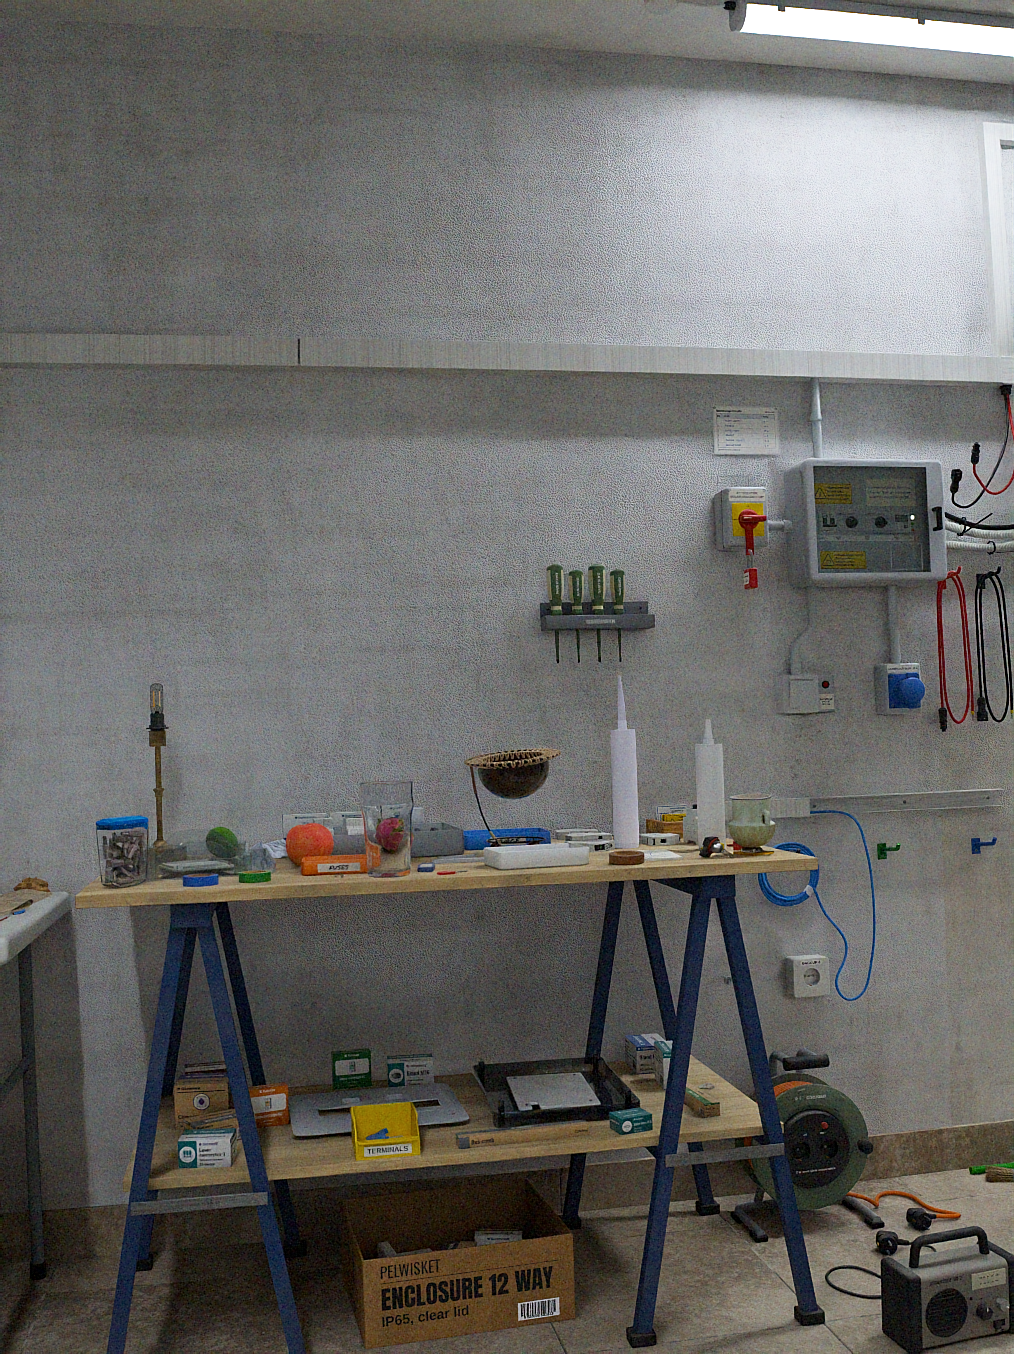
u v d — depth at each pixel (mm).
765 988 2795
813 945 2819
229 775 2611
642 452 2800
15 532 2557
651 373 2775
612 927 2635
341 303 2696
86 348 2558
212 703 2612
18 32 2601
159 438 2616
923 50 2847
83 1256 2505
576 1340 2108
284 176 2687
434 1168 2649
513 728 2721
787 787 2824
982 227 2976
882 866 2856
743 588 2827
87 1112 2531
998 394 2962
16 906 2194
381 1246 2350
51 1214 2498
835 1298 2226
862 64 2906
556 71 2805
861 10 2642
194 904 1968
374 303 2709
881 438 2903
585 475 2774
